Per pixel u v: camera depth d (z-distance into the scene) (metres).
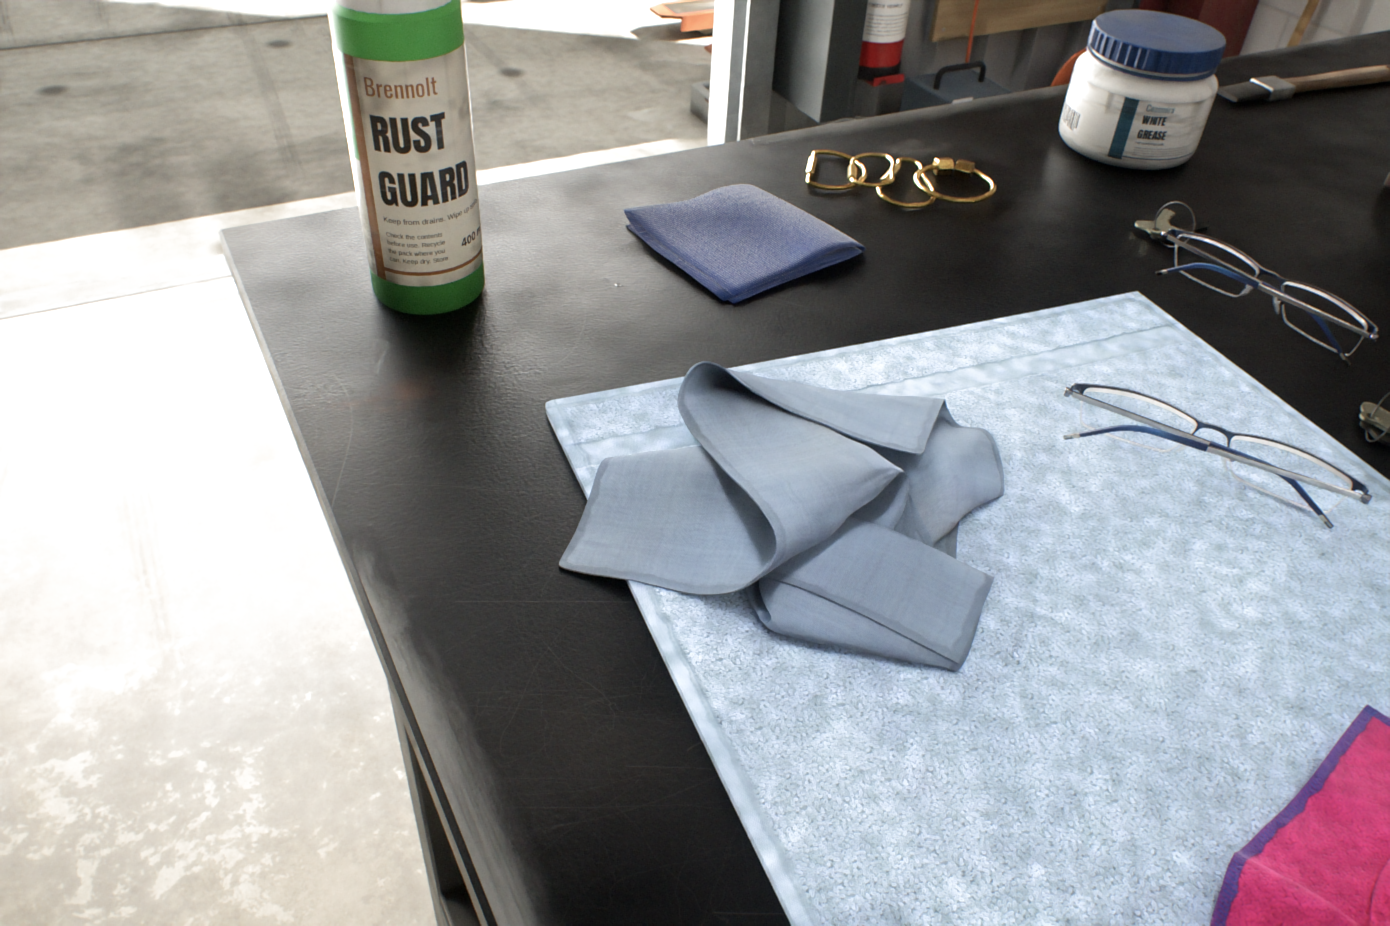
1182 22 0.825
